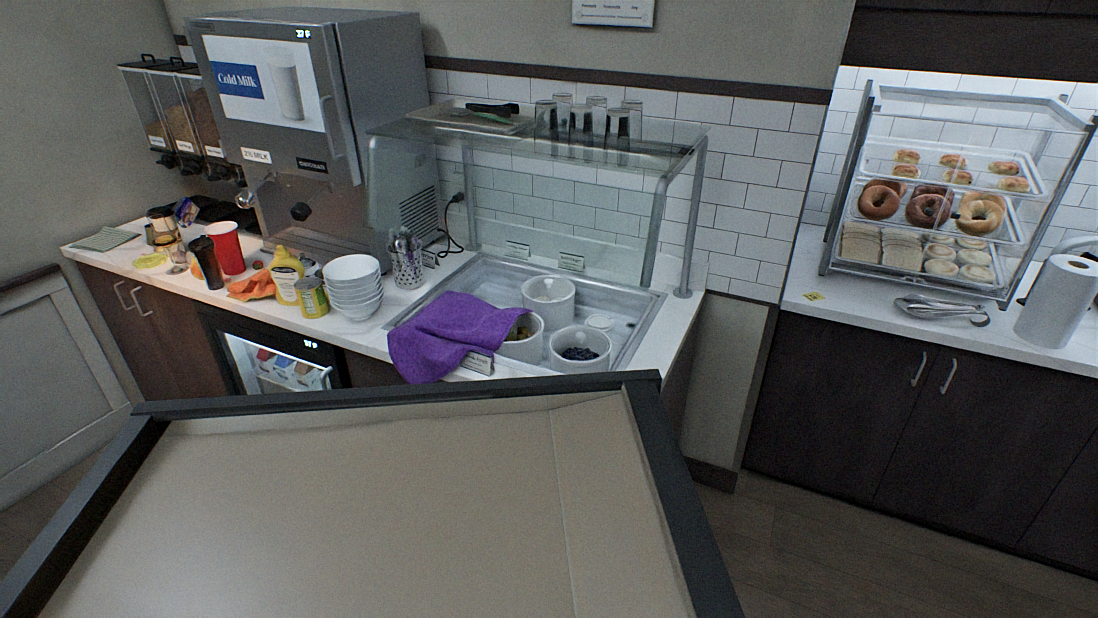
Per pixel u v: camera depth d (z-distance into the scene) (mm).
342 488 746
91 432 2289
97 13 2008
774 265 1669
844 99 1997
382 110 1652
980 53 1472
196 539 679
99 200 2145
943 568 1904
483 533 689
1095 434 1584
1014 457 1713
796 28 1362
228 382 1980
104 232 2111
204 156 2106
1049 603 1802
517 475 766
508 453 800
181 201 2155
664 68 1533
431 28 1768
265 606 610
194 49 1623
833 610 1779
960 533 1998
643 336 1571
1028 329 1554
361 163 1625
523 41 1663
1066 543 1775
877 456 1910
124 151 2186
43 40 1888
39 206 1979
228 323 1788
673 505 671
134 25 2122
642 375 879
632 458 763
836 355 1798
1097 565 1767
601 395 874
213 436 824
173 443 812
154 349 2149
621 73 1585
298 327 1627
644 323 1627
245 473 766
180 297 1874
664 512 663
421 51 1750
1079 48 1388
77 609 605
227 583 632
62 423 2195
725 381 1940
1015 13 1404
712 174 1617
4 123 1844
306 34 1430
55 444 2188
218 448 804
